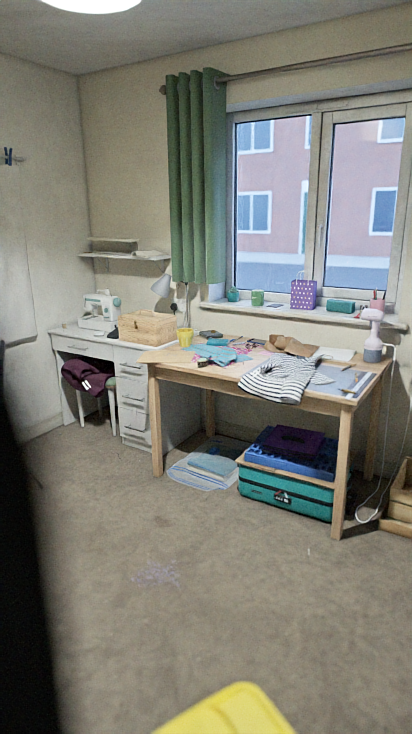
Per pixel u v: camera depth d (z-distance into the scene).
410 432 2.652
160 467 2.814
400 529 2.280
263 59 2.517
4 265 2.898
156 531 2.351
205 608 1.893
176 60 2.779
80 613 1.877
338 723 1.464
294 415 3.020
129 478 2.820
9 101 2.805
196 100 2.607
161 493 2.666
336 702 1.526
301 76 2.441
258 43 2.508
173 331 2.954
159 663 1.666
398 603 1.904
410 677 1.604
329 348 2.691
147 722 1.474
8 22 2.279
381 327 2.577
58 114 3.109
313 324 2.781
